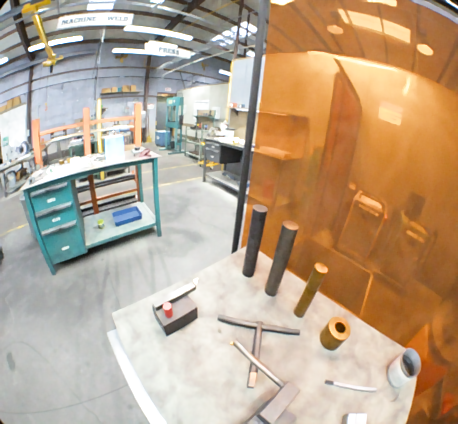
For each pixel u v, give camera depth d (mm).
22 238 1443
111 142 1411
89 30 3425
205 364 298
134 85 6694
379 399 182
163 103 10004
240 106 3319
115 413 543
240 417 209
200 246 2089
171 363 287
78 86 4980
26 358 452
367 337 339
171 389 240
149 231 2198
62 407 368
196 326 373
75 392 523
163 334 340
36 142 1153
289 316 416
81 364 716
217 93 6469
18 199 2261
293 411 214
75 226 1345
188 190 3462
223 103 6379
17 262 1106
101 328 1020
